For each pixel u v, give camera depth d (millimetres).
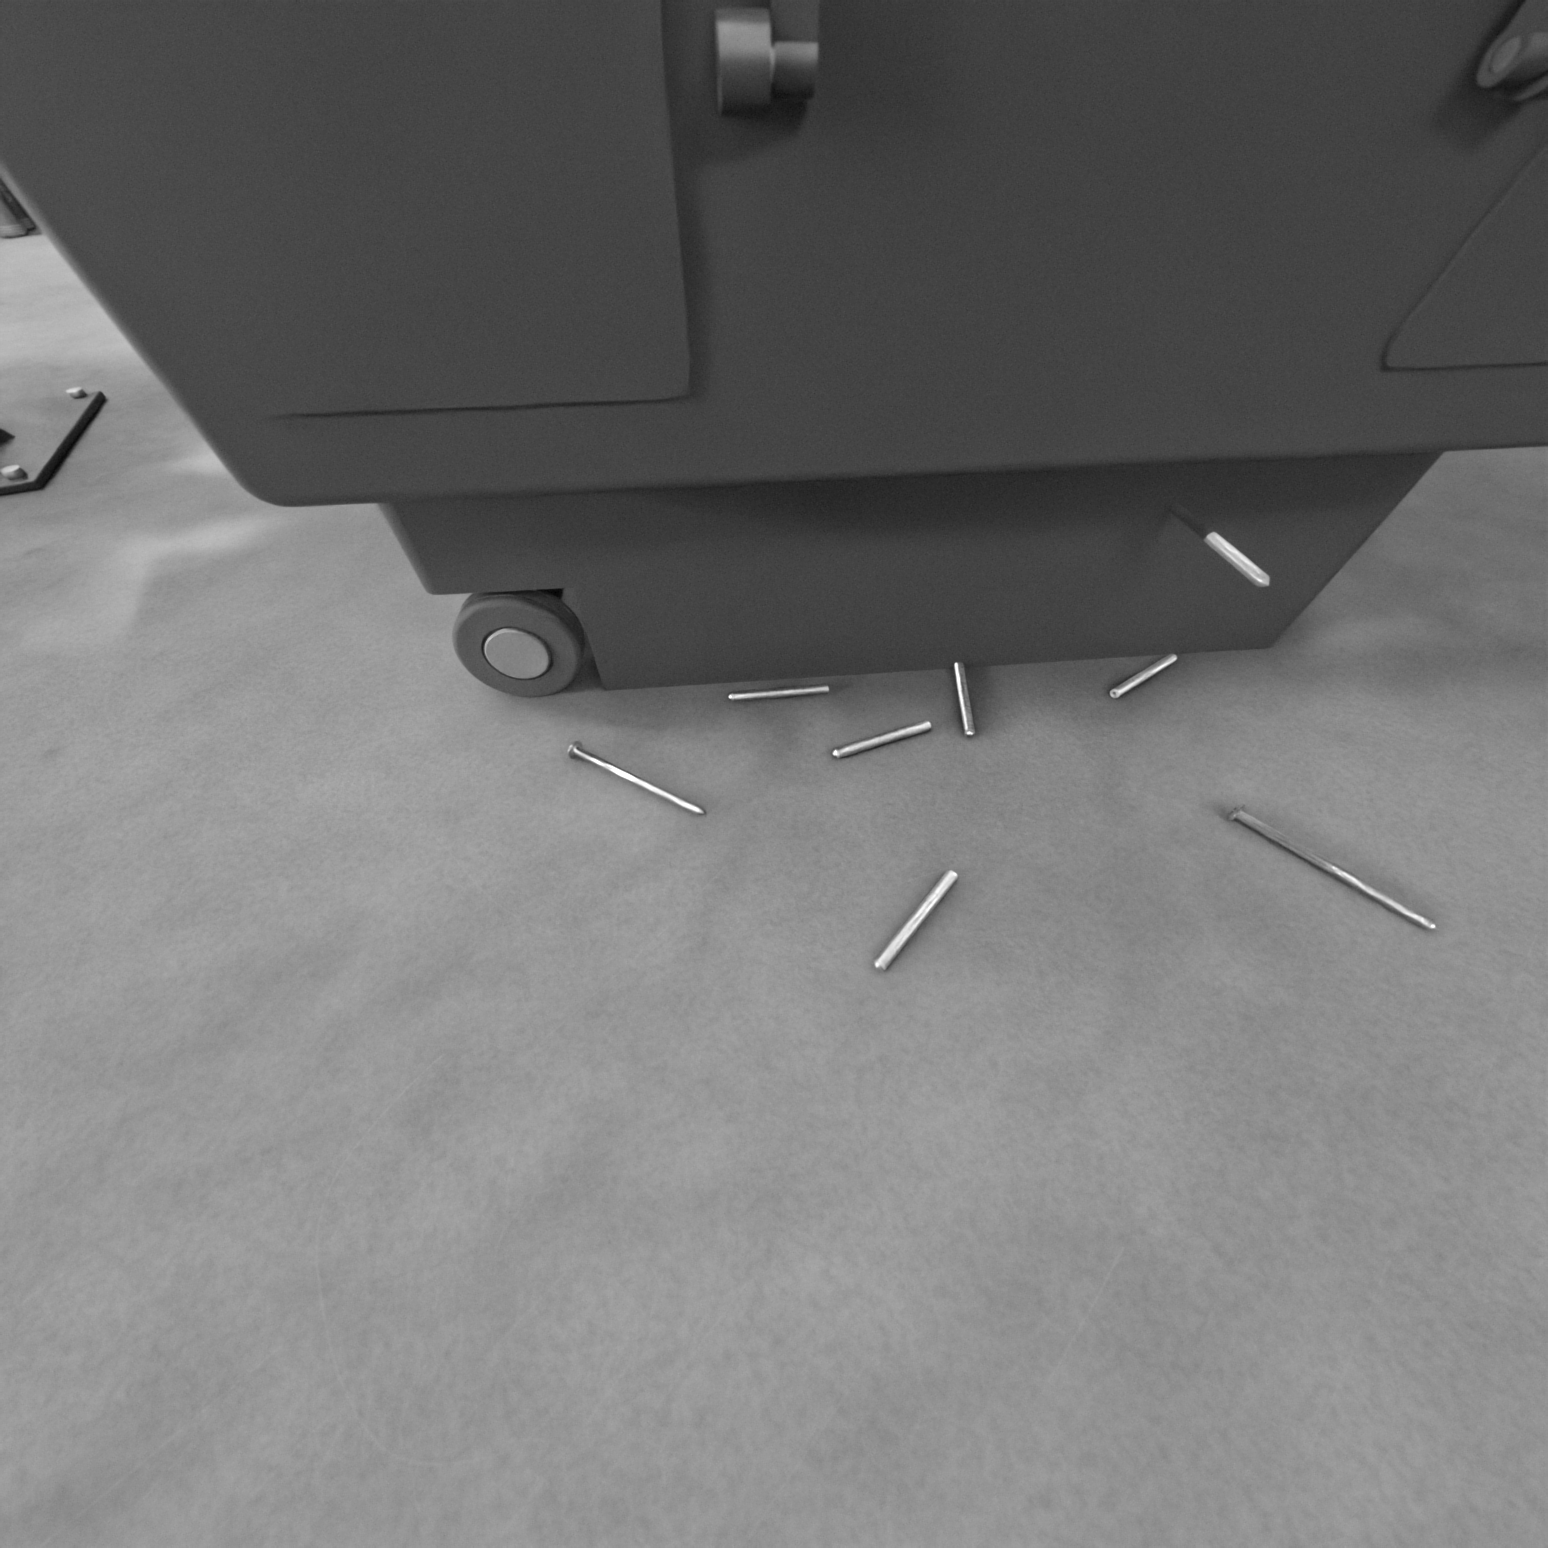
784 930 301
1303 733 385
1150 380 214
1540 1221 223
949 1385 197
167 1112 251
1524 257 191
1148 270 187
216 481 635
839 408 213
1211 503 342
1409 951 291
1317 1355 201
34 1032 272
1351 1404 193
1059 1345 203
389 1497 183
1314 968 286
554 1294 213
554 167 155
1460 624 457
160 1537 178
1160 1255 218
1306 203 176
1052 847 331
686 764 373
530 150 152
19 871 327
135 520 582
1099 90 153
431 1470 186
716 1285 214
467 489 226
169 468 657
